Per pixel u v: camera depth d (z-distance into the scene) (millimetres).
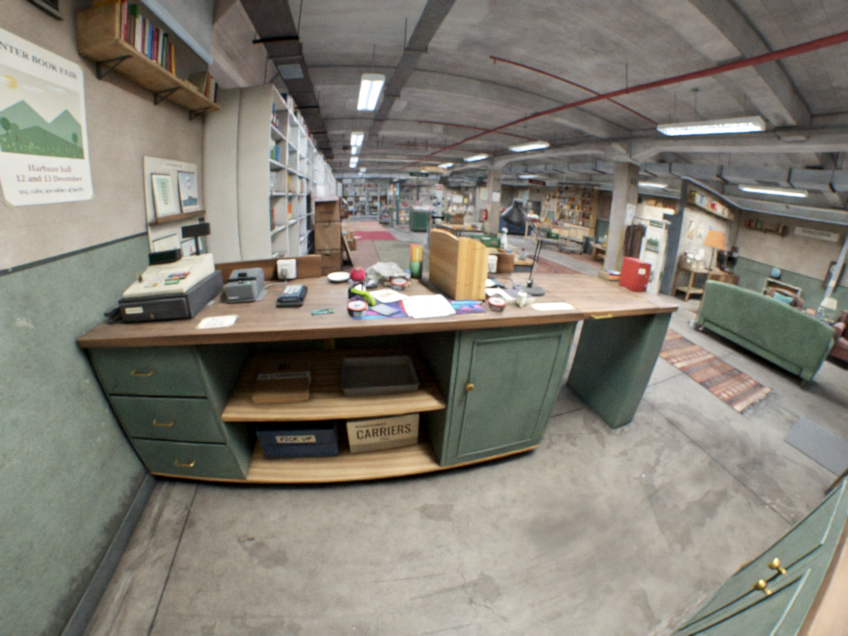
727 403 1797
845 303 2860
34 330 543
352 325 1011
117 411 911
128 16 570
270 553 949
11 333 458
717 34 986
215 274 1237
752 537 757
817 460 1001
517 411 1383
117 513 770
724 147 2637
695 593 640
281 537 1038
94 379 827
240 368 1389
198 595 680
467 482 1439
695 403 1879
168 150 1342
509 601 811
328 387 1355
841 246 2845
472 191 24131
